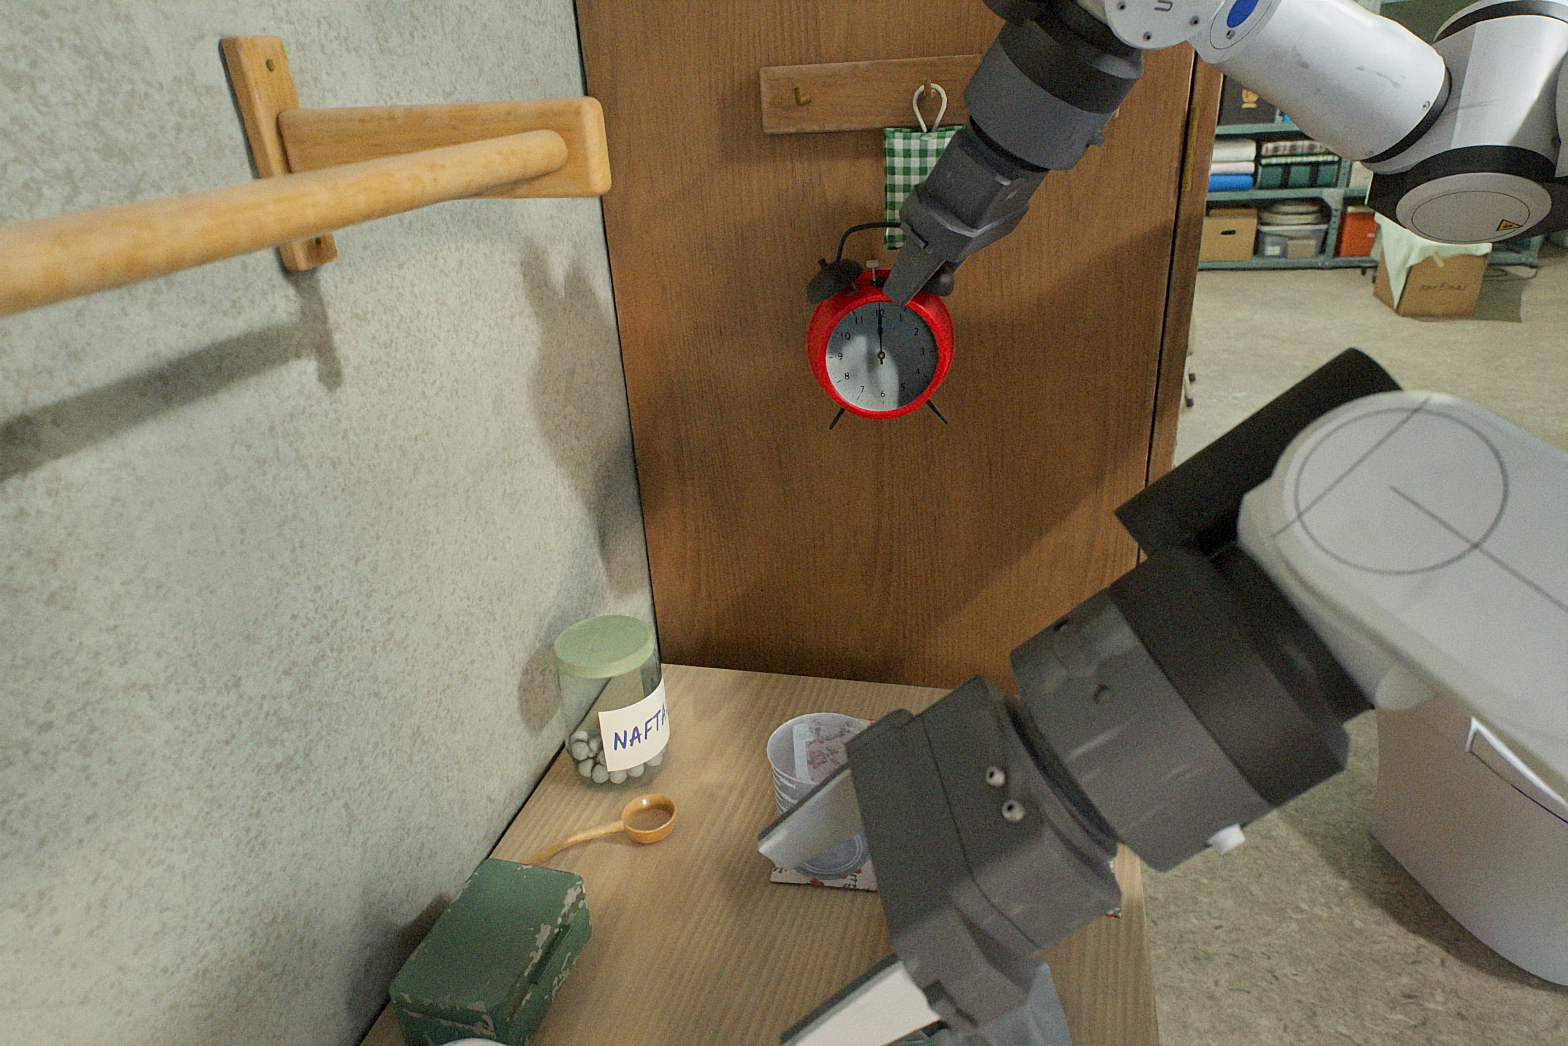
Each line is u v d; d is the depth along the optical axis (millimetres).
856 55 796
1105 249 815
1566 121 589
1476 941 1602
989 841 324
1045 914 326
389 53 608
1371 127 622
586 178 476
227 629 507
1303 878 1731
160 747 472
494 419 744
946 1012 314
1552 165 598
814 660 1057
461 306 694
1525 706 245
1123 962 640
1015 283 842
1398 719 1639
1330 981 1547
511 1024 587
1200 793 303
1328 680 300
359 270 590
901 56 789
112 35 432
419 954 614
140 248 253
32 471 406
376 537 617
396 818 653
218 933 513
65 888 431
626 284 924
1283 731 294
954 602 988
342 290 576
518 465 782
